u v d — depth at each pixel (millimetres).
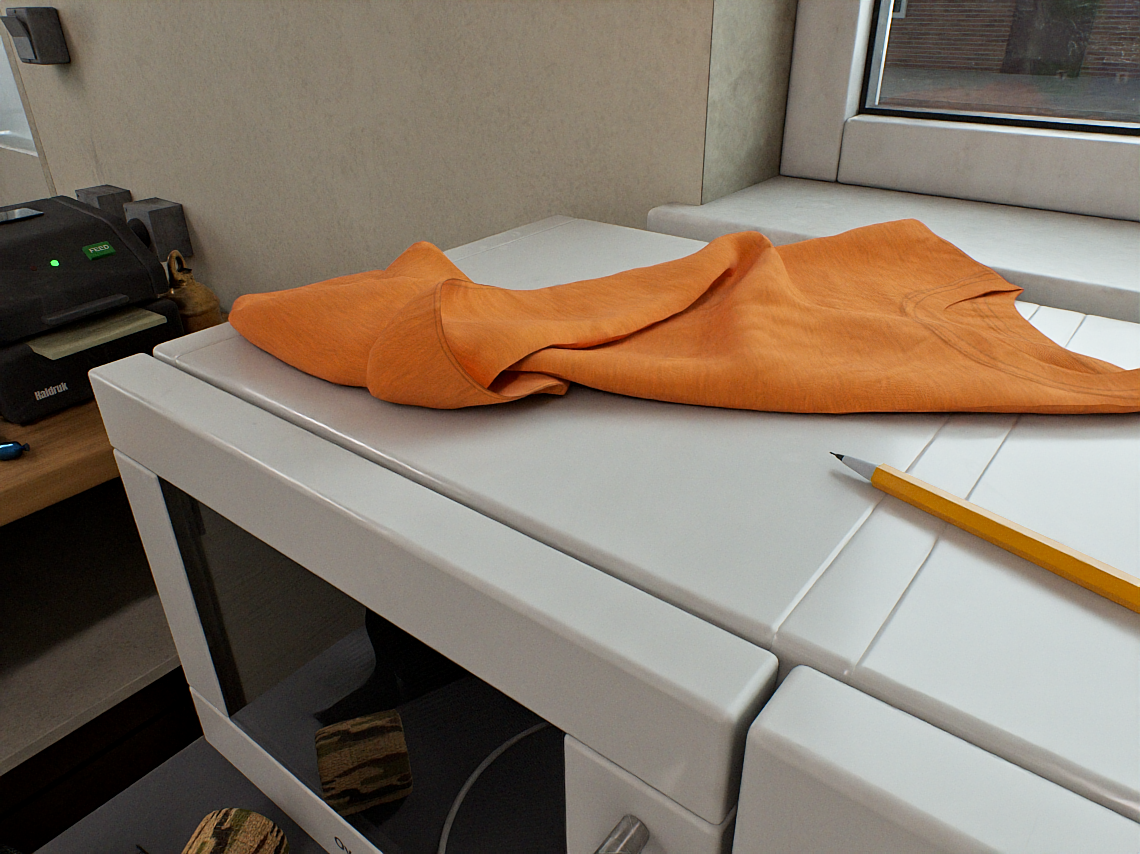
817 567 250
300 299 381
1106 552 254
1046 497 281
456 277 438
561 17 617
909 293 450
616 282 436
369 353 337
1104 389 334
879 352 370
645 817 240
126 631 999
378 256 865
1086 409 325
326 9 771
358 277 483
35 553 1139
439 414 341
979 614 230
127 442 392
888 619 230
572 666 234
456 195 758
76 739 1266
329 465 310
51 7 1086
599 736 239
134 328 821
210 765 512
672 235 594
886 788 184
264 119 898
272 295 447
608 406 345
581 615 235
